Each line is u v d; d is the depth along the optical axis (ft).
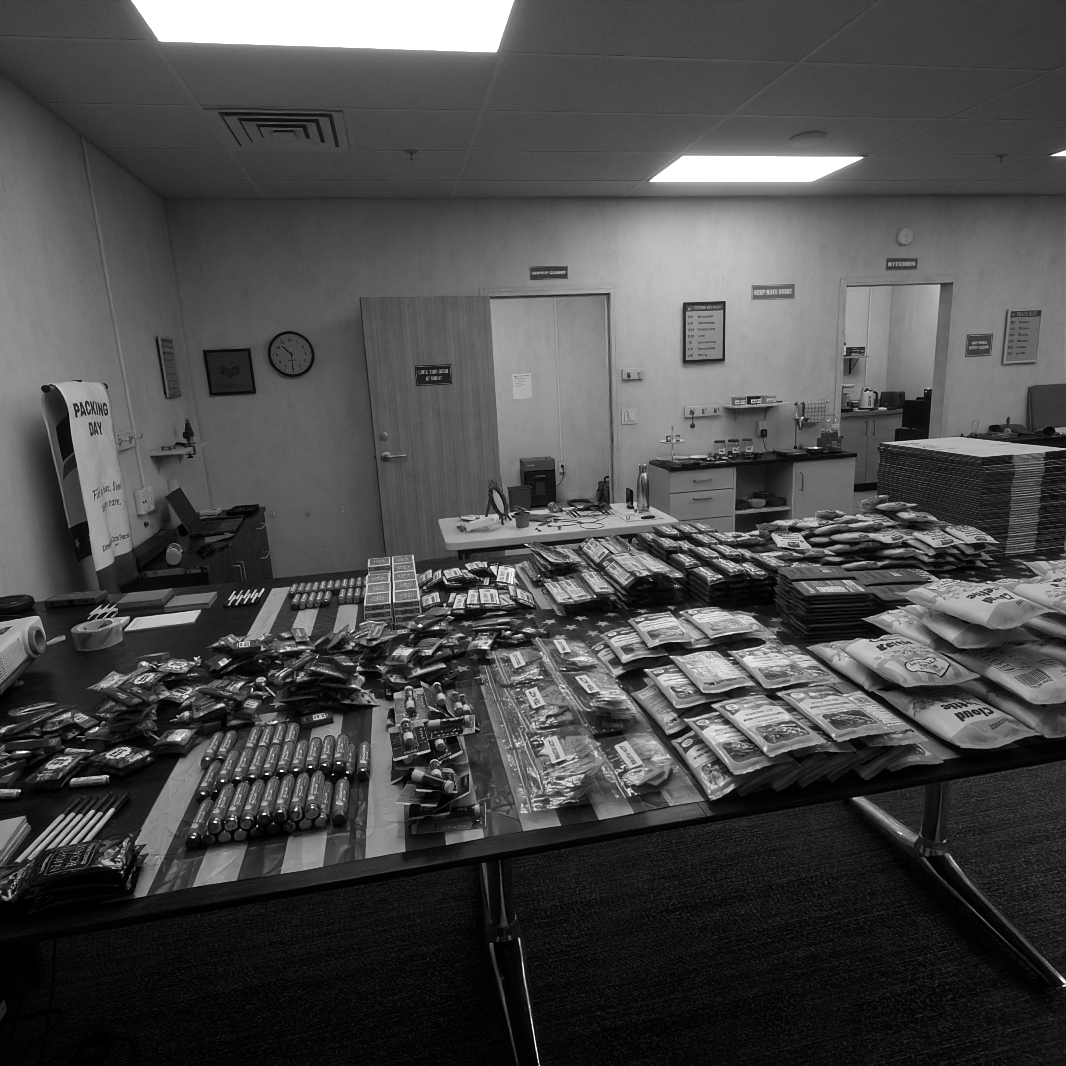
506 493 27.041
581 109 10.772
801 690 3.949
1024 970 5.871
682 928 6.481
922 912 6.528
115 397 11.184
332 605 6.574
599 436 27.283
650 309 17.228
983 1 8.018
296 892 2.945
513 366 26.067
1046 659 3.947
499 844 3.153
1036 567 5.146
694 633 4.946
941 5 8.063
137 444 11.828
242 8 7.317
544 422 26.743
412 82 9.465
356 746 4.044
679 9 7.856
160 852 3.211
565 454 27.170
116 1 7.127
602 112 10.929
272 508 16.479
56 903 2.870
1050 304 19.374
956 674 3.968
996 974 5.847
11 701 4.869
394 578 6.456
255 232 15.187
